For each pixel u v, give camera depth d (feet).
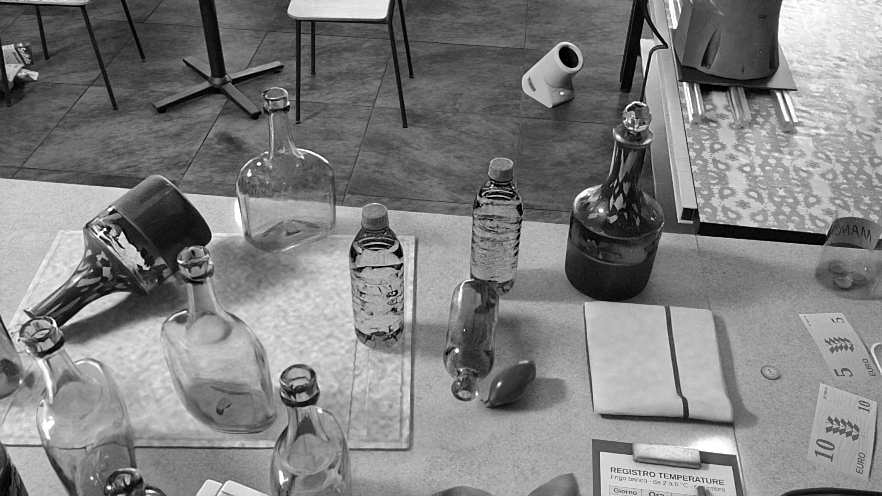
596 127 11.071
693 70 6.910
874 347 3.574
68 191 4.355
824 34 7.739
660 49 7.461
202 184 9.920
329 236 4.104
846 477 3.128
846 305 3.834
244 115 11.102
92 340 3.548
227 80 11.408
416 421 3.280
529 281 3.909
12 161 10.190
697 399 3.302
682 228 8.260
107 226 3.494
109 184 9.880
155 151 10.420
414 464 3.129
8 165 10.125
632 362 3.498
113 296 3.753
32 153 10.338
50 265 3.899
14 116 10.959
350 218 4.237
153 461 3.113
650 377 3.438
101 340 3.549
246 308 3.714
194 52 12.396
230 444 3.162
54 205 4.264
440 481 3.075
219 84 11.355
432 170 10.242
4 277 3.851
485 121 11.122
